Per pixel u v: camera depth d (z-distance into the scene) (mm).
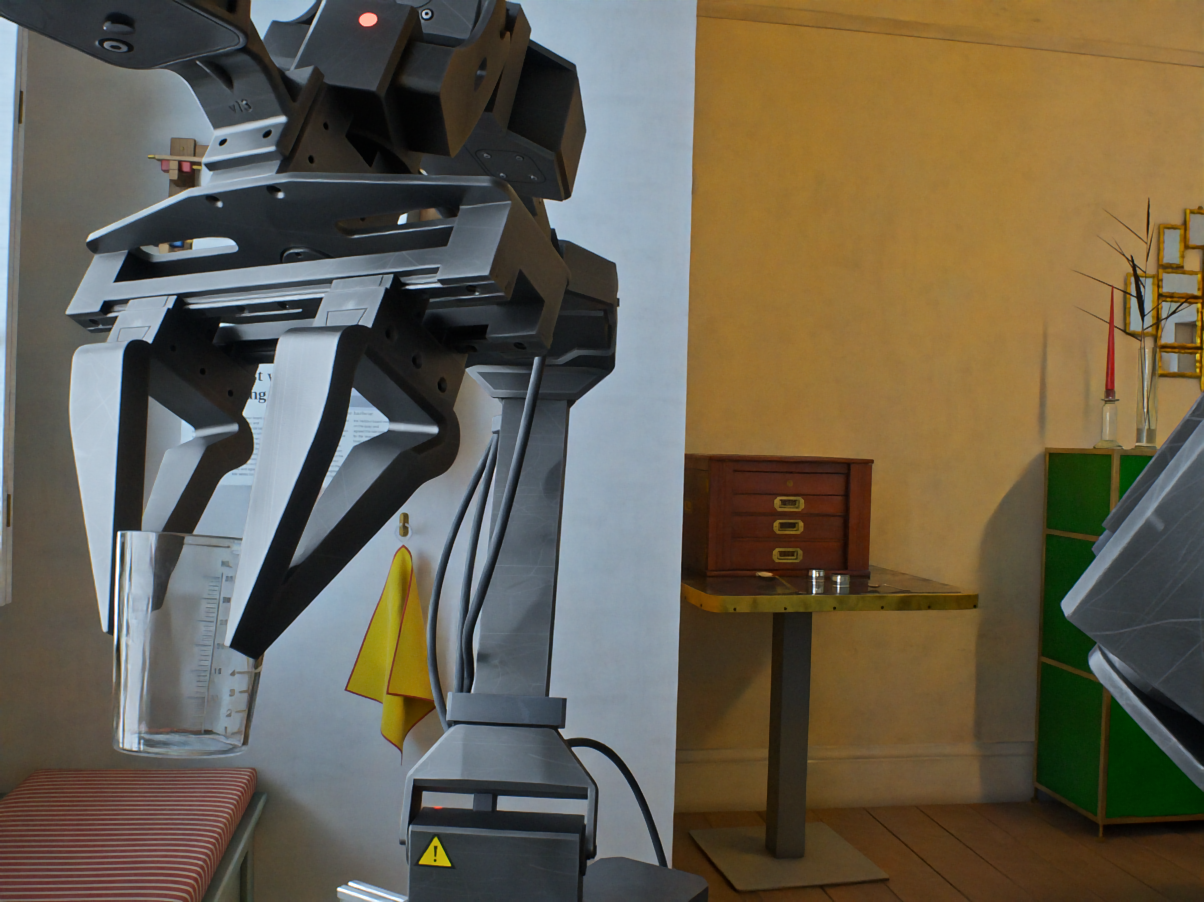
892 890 2691
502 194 263
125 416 284
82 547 1961
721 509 2831
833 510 2923
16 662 1945
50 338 1948
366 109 302
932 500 3357
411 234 286
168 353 300
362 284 271
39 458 1947
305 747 2025
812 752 3298
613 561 2108
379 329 263
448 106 313
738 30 3246
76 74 1948
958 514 3371
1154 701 161
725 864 2806
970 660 3383
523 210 269
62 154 1946
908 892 2680
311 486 255
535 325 275
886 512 3335
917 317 3342
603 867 736
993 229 3377
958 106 3355
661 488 2121
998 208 3379
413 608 1999
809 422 3294
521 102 407
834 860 2849
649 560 2119
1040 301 3404
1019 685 3409
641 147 2106
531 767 579
